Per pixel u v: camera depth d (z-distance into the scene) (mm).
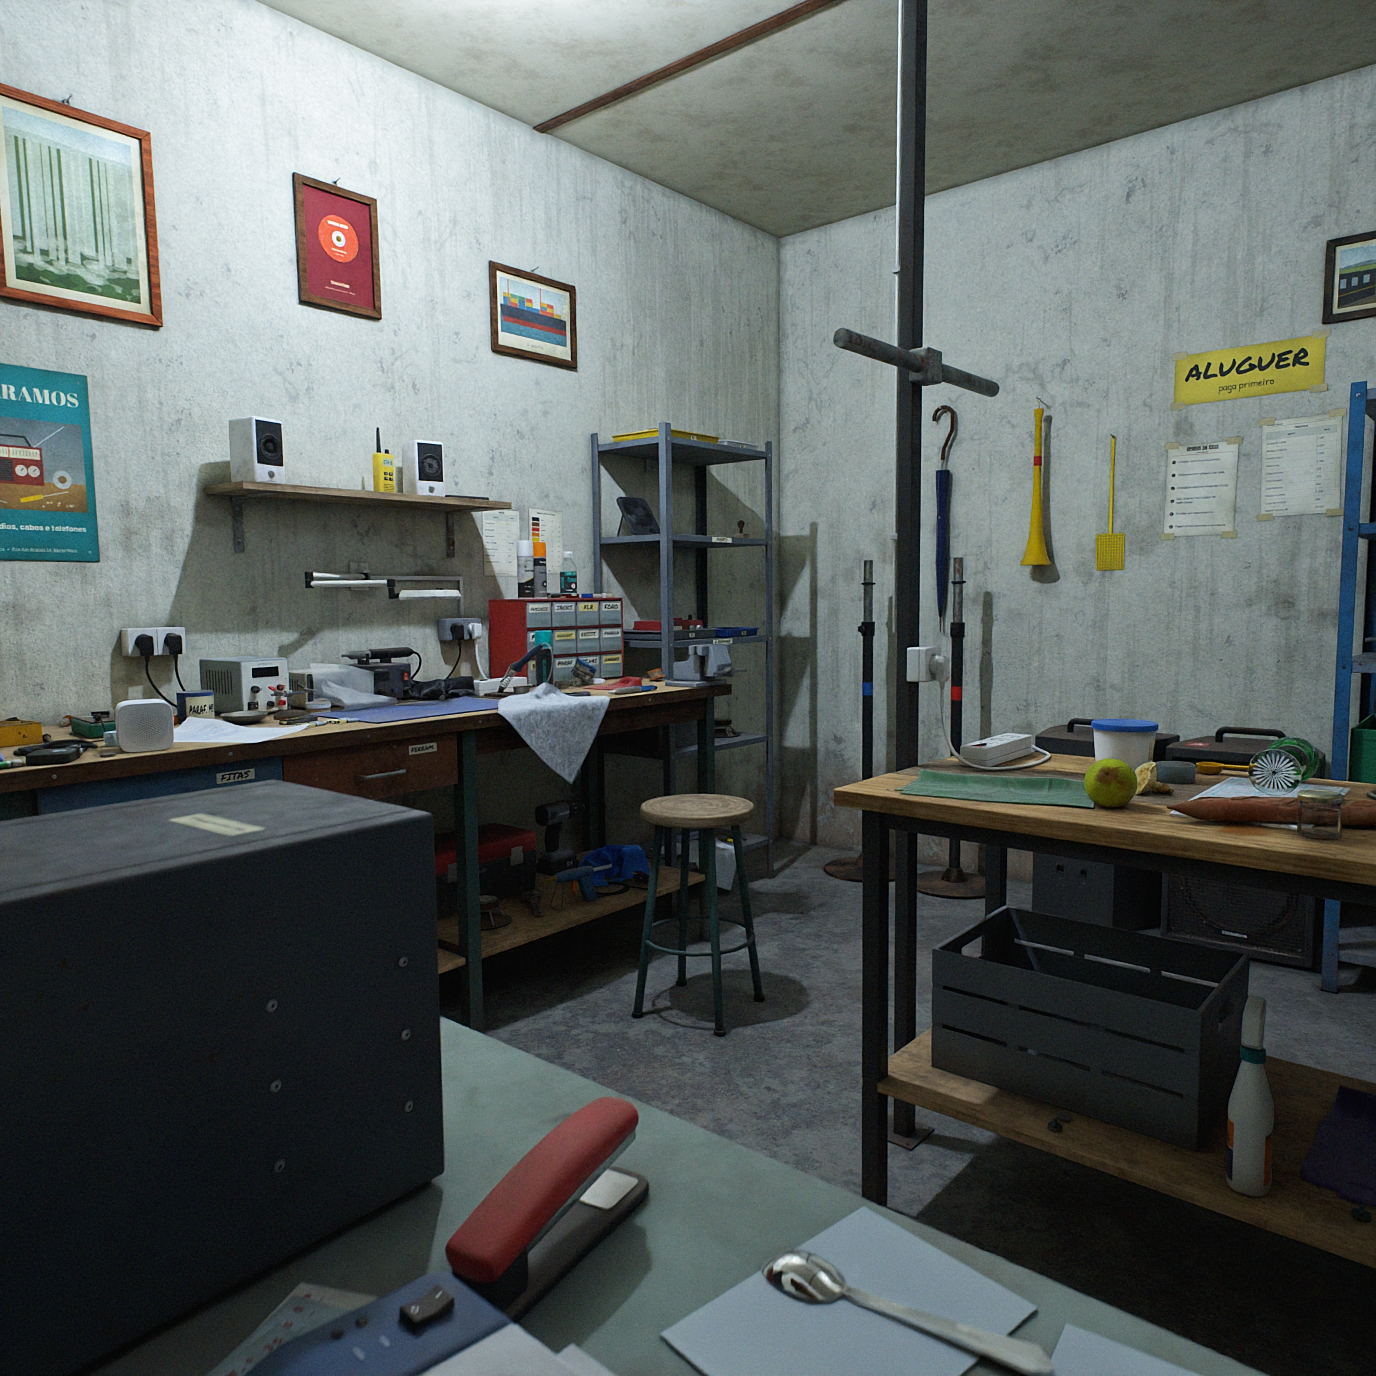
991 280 3744
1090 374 3543
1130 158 3409
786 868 4053
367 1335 412
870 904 1761
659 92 3059
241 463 2481
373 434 2892
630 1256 556
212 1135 514
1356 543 2649
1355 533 2649
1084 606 3617
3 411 2207
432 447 2868
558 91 3047
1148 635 3486
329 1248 567
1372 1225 1377
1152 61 2928
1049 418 3645
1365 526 2636
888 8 2640
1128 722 1915
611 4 2606
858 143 3422
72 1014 462
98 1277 477
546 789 3466
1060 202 3565
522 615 3072
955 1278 534
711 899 2541
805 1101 2202
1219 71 2992
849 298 4128
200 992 505
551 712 2576
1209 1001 1573
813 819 4442
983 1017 1762
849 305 4130
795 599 4412
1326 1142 1573
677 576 3929
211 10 2500
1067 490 3624
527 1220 515
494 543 3238
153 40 2404
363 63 2814
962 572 3669
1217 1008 1601
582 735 2666
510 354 3248
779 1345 488
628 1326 504
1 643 2228
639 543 3553
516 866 2985
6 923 440
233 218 2563
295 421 2713
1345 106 3023
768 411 4324
